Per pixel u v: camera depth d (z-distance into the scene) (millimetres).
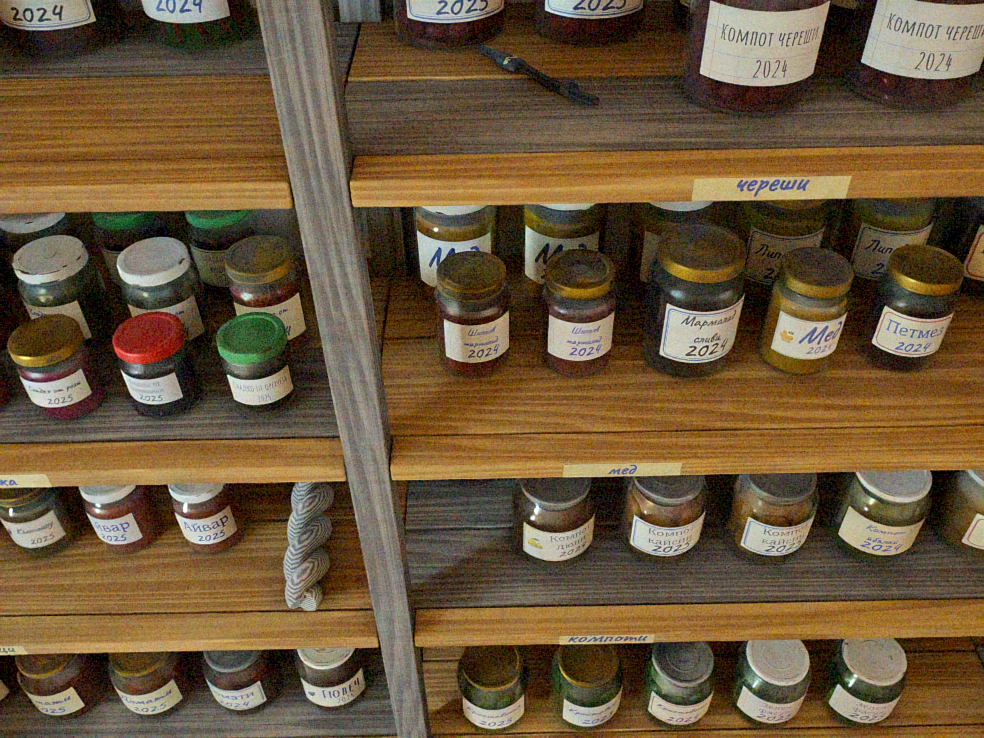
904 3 638
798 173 616
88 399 861
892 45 659
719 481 1183
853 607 1038
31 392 836
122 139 665
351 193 621
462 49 780
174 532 1133
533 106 697
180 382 846
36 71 757
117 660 1228
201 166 633
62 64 767
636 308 983
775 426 847
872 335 896
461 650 1364
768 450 824
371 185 616
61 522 1091
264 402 842
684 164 626
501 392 887
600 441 835
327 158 601
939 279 833
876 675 1197
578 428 848
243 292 873
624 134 661
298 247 1071
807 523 1037
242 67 758
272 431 851
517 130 668
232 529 1093
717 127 667
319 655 1230
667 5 852
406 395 885
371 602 1052
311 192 619
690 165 625
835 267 849
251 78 742
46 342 822
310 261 659
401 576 934
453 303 857
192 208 627
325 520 1098
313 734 1270
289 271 874
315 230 640
